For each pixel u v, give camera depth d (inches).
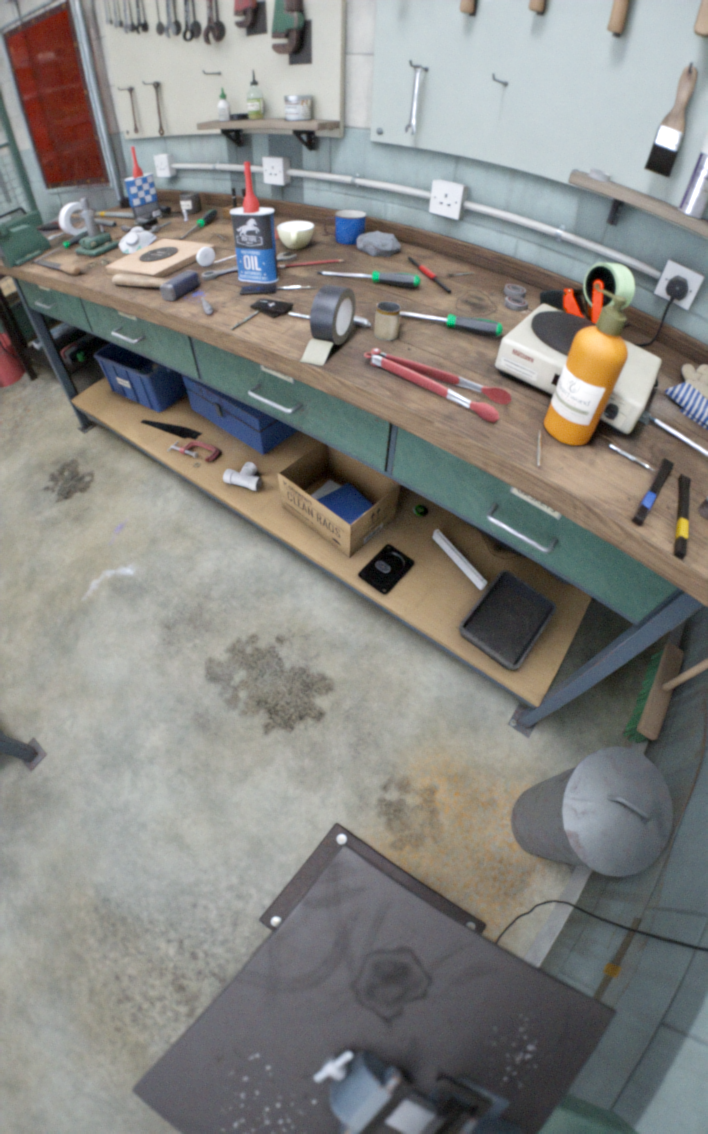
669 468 24.35
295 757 49.44
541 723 51.71
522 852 43.97
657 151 21.64
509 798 47.17
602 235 31.18
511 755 49.76
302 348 30.06
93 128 47.23
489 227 36.93
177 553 63.30
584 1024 10.21
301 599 59.93
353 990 11.20
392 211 41.19
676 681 43.76
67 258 43.82
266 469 61.64
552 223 33.09
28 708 50.51
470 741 50.67
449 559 54.55
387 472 35.32
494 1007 10.79
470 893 41.84
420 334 31.56
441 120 30.17
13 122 56.15
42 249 46.41
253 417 57.75
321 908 12.59
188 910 40.13
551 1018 10.44
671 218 23.89
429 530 56.74
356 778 48.39
